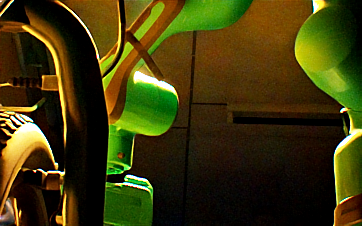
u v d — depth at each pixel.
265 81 3.853
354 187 1.150
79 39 0.684
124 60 1.571
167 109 1.638
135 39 1.570
